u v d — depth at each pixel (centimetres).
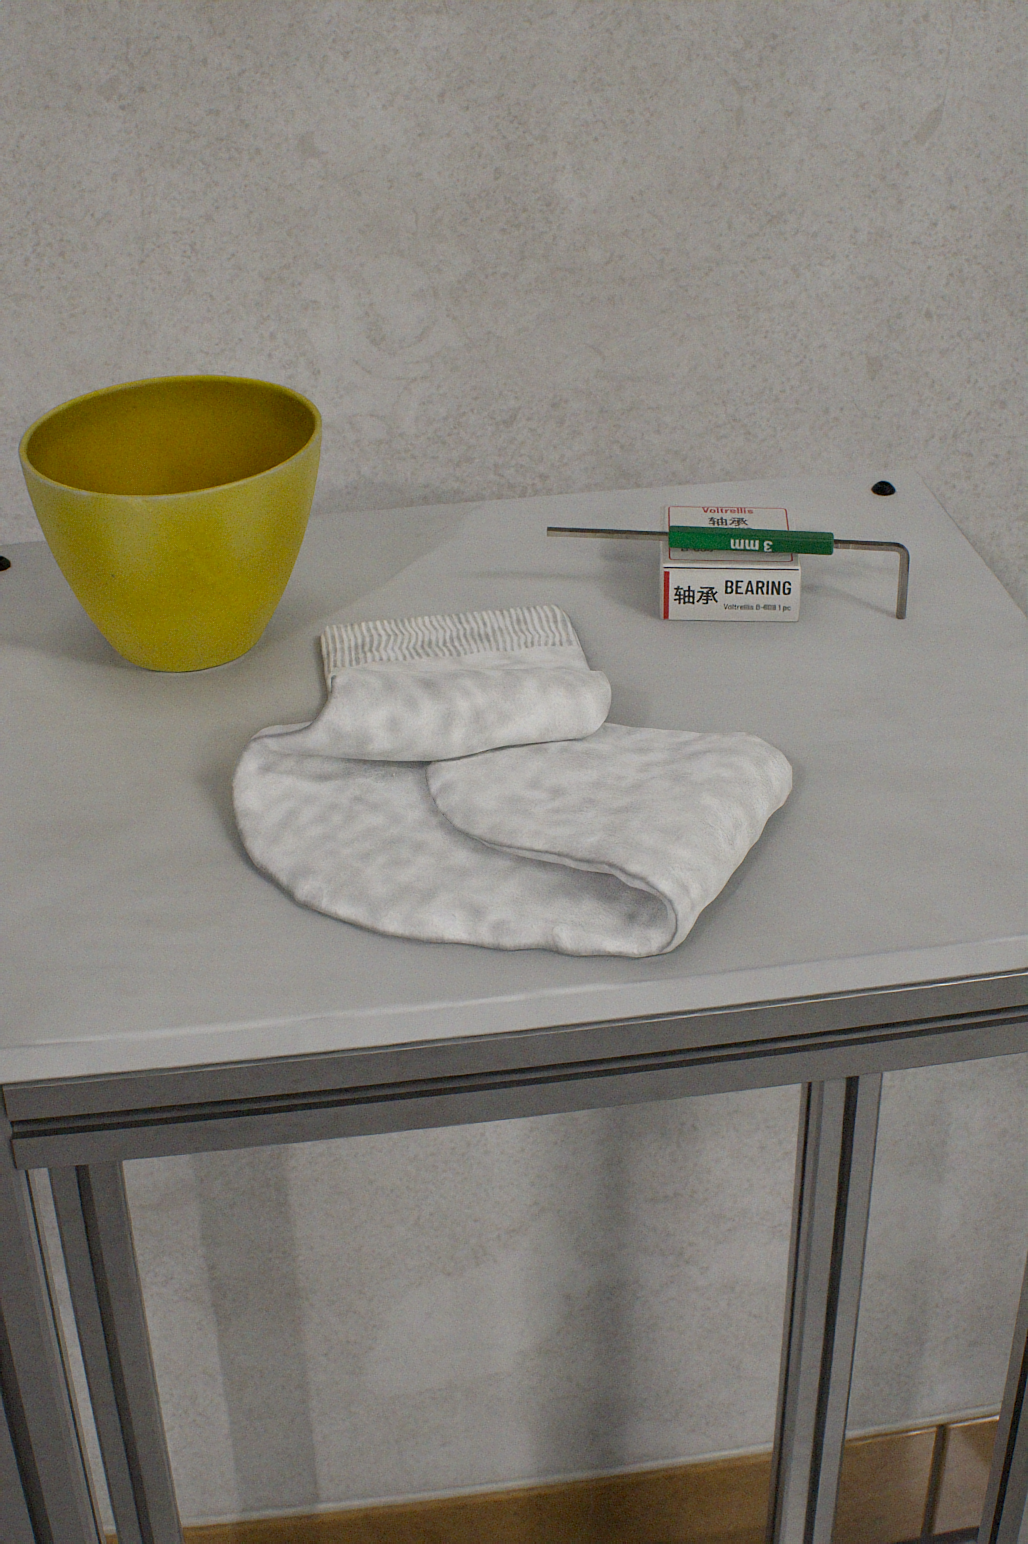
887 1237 115.7
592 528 79.4
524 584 75.5
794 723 67.1
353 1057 56.3
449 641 70.7
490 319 87.9
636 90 84.2
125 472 73.6
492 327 88.1
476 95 83.4
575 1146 109.0
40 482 66.2
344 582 75.9
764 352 90.4
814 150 86.5
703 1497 122.1
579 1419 118.6
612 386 90.1
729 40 83.8
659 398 90.7
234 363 87.0
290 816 61.8
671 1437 120.5
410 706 61.2
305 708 68.4
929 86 85.9
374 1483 118.5
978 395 92.9
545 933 57.1
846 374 91.5
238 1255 109.0
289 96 82.2
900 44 84.9
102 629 69.9
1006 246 89.8
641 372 90.0
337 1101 57.2
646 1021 57.3
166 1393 112.9
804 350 90.7
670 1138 109.8
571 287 87.8
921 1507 125.9
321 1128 57.3
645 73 84.0
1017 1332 69.1
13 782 64.9
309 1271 110.3
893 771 64.6
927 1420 122.8
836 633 72.1
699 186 86.5
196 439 74.0
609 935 56.8
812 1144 95.5
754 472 93.0
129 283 84.7
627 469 92.0
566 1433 118.9
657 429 91.4
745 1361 118.4
